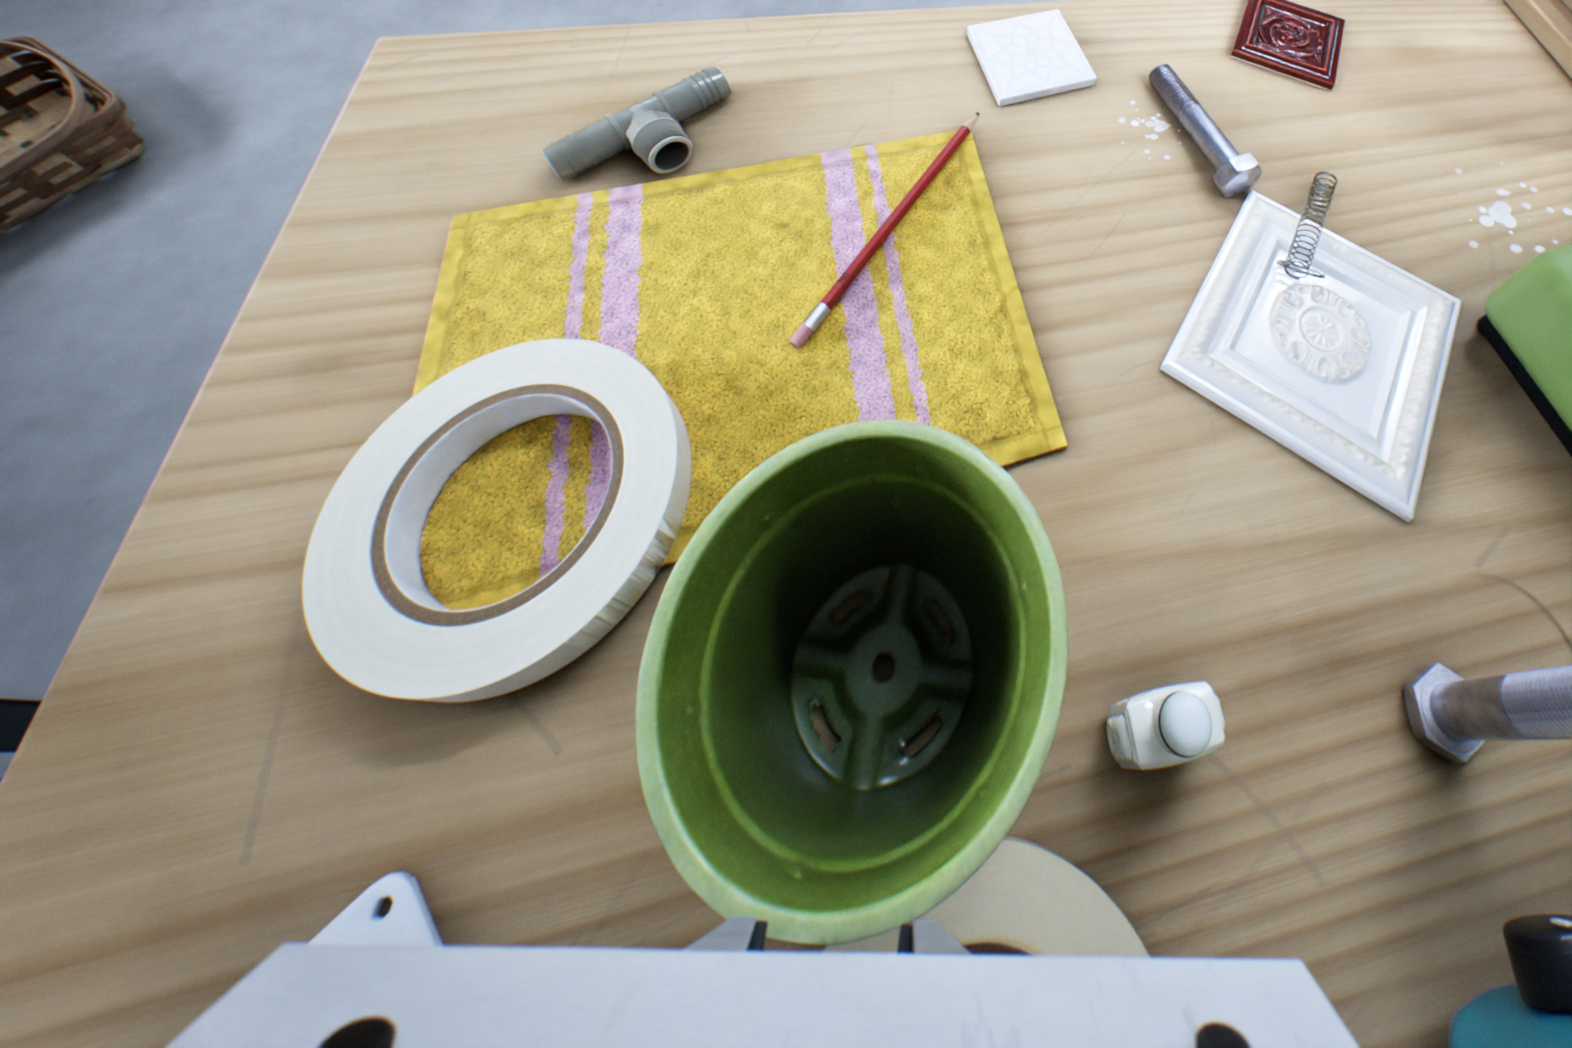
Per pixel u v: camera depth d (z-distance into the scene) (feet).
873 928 0.582
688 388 1.155
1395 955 0.858
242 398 1.089
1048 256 1.393
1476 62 1.894
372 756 0.867
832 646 0.969
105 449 3.487
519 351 1.080
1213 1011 0.287
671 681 0.682
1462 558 1.139
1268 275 1.405
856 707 0.929
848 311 1.264
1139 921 0.852
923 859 0.641
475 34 1.578
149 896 0.782
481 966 0.272
